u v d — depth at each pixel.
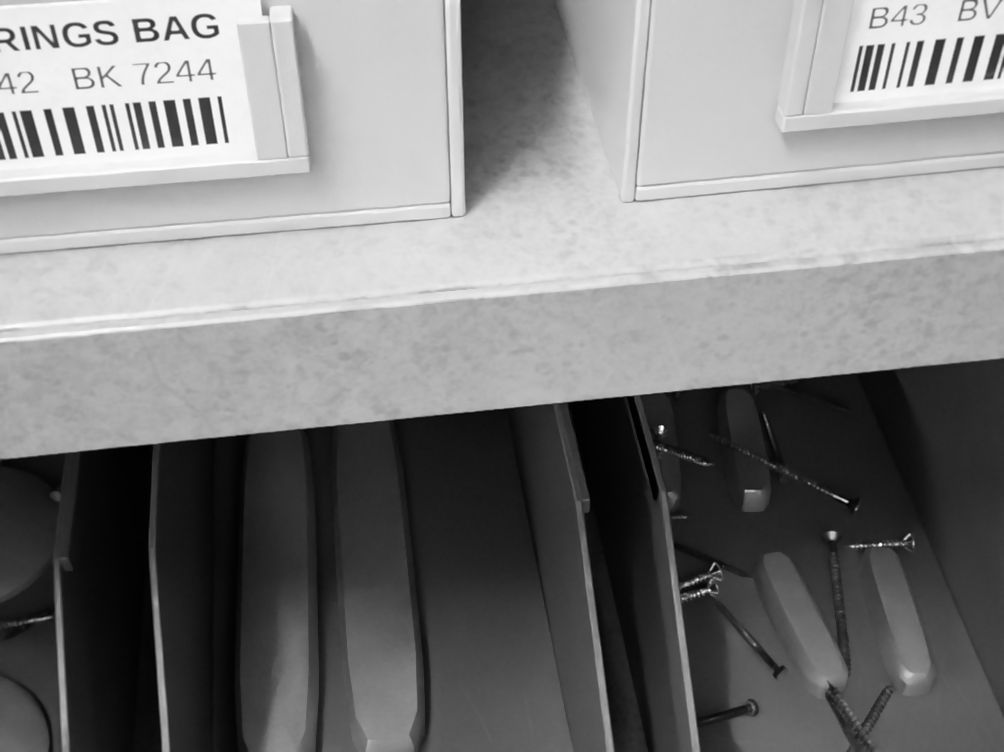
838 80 0.279
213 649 0.639
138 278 0.280
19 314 0.273
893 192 0.298
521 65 0.333
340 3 0.254
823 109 0.279
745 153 0.291
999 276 0.292
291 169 0.272
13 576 0.660
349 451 0.702
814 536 0.683
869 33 0.272
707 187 0.296
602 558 0.679
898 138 0.294
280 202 0.284
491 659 0.635
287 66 0.256
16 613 0.653
